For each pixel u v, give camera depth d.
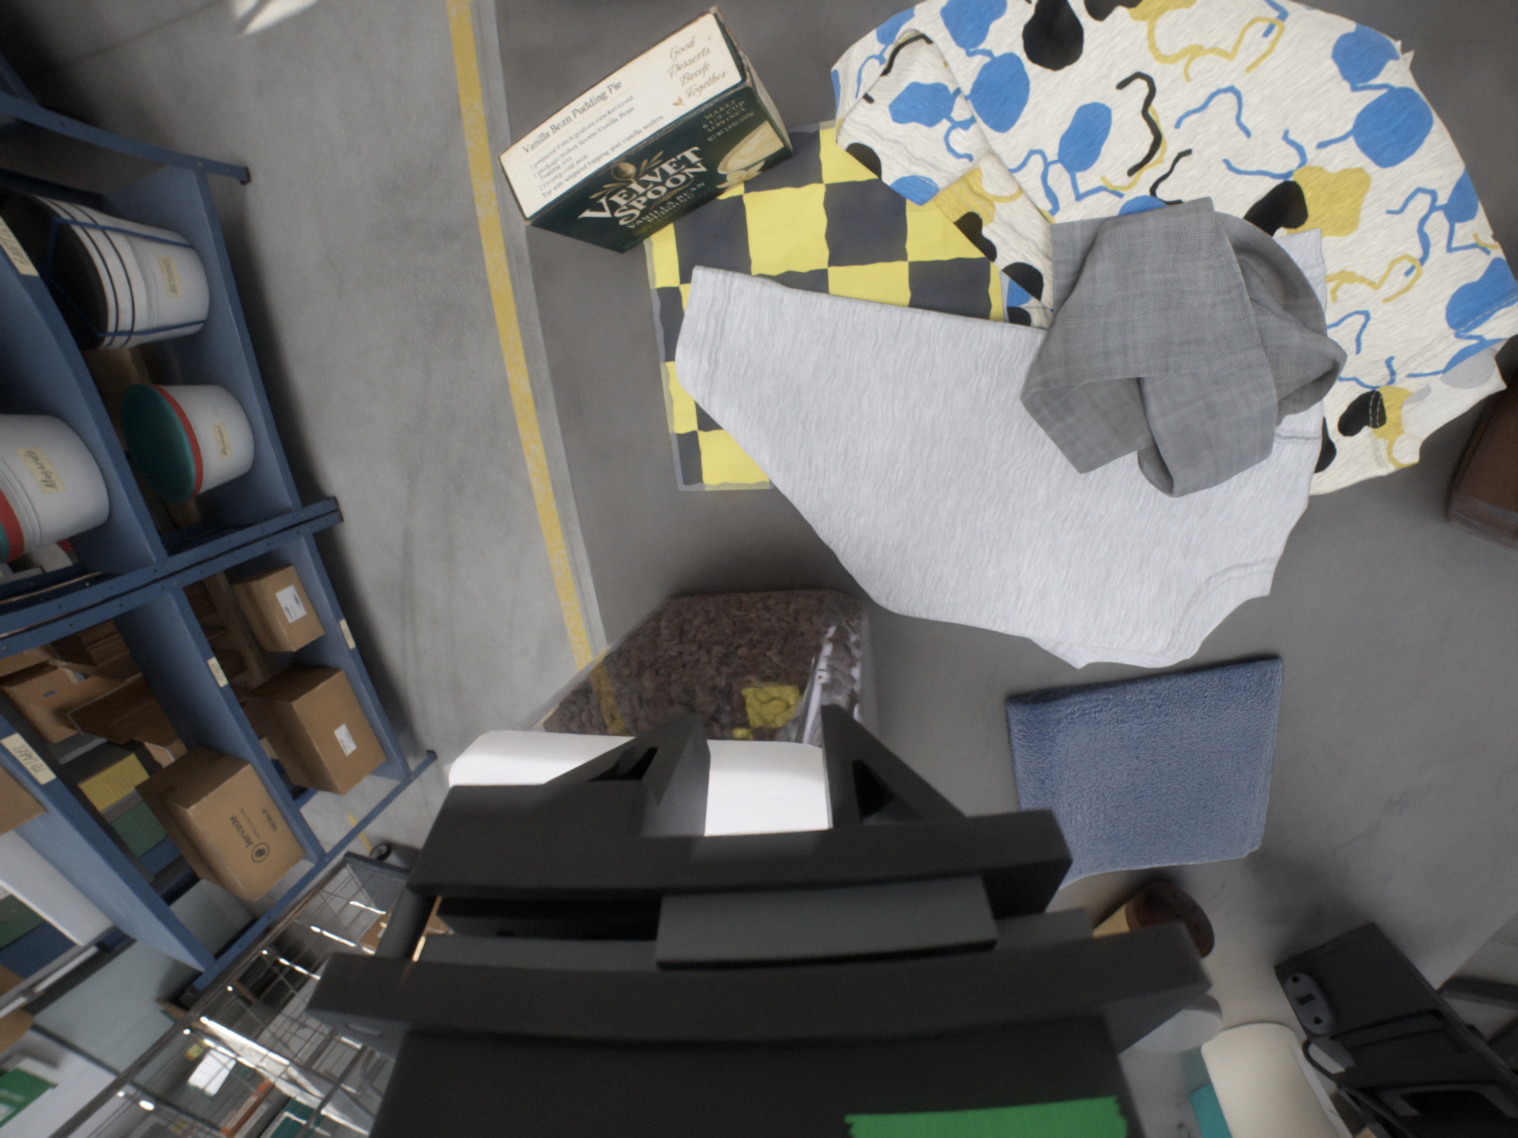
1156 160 0.213
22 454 0.885
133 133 1.222
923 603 0.317
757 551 0.356
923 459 0.290
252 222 1.262
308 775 1.651
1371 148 0.181
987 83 0.203
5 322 0.895
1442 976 0.384
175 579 1.129
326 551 1.681
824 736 0.115
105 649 1.325
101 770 2.504
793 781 0.179
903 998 0.053
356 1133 2.779
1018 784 0.371
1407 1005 0.327
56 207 0.930
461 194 1.138
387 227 1.201
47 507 0.922
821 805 0.181
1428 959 0.380
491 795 0.077
